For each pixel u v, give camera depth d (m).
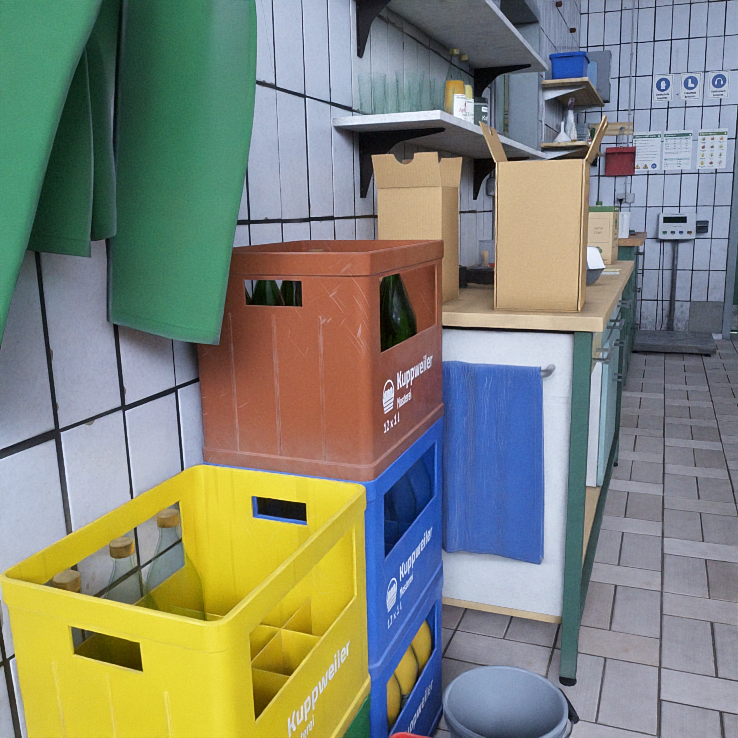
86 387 0.973
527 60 2.612
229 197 0.871
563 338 1.534
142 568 1.107
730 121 5.508
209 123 0.870
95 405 0.991
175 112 0.876
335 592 1.122
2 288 0.669
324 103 1.588
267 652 1.016
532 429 1.491
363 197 1.814
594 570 2.192
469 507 1.566
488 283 1.996
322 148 1.592
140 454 1.085
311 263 1.034
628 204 5.896
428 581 1.403
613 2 5.627
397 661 1.241
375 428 1.083
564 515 1.621
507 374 1.480
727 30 5.389
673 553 2.285
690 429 3.538
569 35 5.197
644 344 5.314
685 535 2.407
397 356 1.155
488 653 1.794
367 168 1.795
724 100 5.494
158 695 0.759
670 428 3.560
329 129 1.619
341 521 0.975
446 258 1.696
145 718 0.774
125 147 0.893
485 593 1.732
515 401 1.485
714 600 2.005
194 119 0.879
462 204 2.710
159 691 0.757
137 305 0.933
